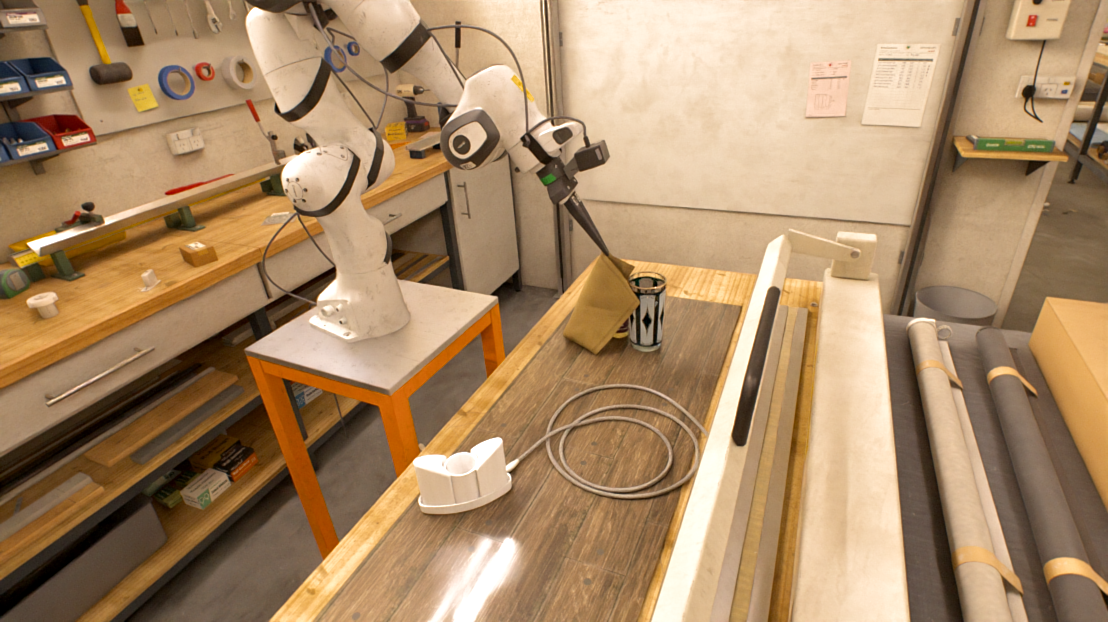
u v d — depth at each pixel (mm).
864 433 758
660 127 2664
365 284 1176
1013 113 2132
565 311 1256
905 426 994
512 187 3065
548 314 1248
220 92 2188
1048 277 3111
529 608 648
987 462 910
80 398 1310
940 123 2176
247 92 2291
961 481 817
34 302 1301
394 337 1213
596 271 1061
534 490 803
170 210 1768
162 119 2010
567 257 3140
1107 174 3876
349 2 908
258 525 1924
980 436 961
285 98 1019
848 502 660
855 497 666
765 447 849
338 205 1057
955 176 2298
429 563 708
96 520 1419
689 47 2460
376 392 1072
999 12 2018
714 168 2651
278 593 1693
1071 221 3766
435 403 2456
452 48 2911
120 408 1762
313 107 1026
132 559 1586
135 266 1586
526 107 929
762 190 2611
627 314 1072
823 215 2555
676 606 475
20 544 1298
